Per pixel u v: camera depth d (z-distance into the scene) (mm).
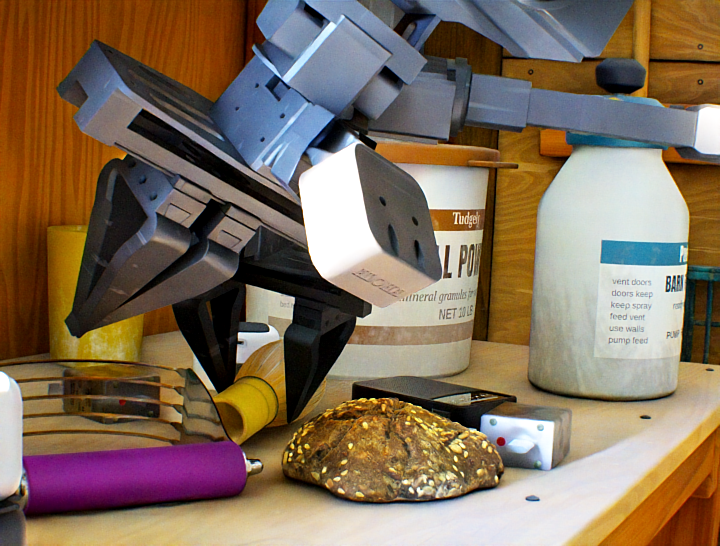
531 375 989
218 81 1258
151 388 804
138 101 445
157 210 489
